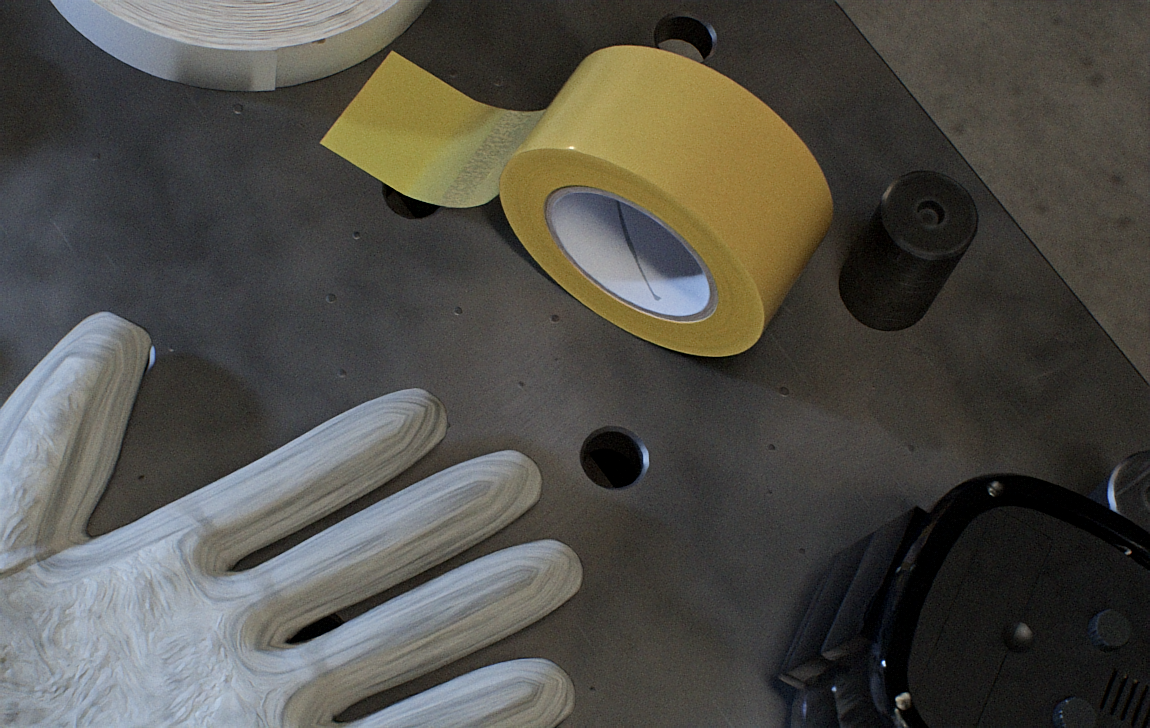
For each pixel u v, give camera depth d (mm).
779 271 657
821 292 725
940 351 723
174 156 712
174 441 678
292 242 707
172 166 711
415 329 702
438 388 696
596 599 678
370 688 644
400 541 655
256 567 651
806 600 686
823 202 666
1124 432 721
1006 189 1743
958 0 1801
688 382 707
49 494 646
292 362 692
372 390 692
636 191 643
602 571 681
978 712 603
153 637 636
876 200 740
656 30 753
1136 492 658
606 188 650
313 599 647
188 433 680
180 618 637
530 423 695
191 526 647
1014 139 1761
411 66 735
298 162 717
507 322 707
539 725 646
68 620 636
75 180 705
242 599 641
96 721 631
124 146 711
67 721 630
